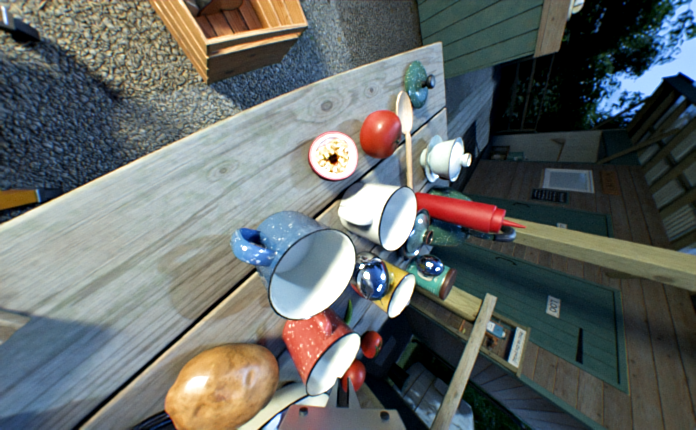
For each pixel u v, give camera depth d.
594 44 3.147
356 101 0.221
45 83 0.382
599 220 2.051
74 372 0.104
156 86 0.519
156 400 0.141
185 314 0.145
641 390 1.071
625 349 1.242
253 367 0.153
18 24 0.316
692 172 1.746
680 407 0.962
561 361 1.340
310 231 0.132
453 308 0.577
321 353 0.175
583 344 1.358
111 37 0.433
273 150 0.167
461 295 0.581
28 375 0.091
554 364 1.345
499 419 5.429
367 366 2.325
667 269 0.358
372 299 0.170
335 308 0.295
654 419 0.973
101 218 0.100
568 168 2.883
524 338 1.376
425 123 0.370
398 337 2.947
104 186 0.098
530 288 1.840
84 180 0.463
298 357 0.186
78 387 0.106
